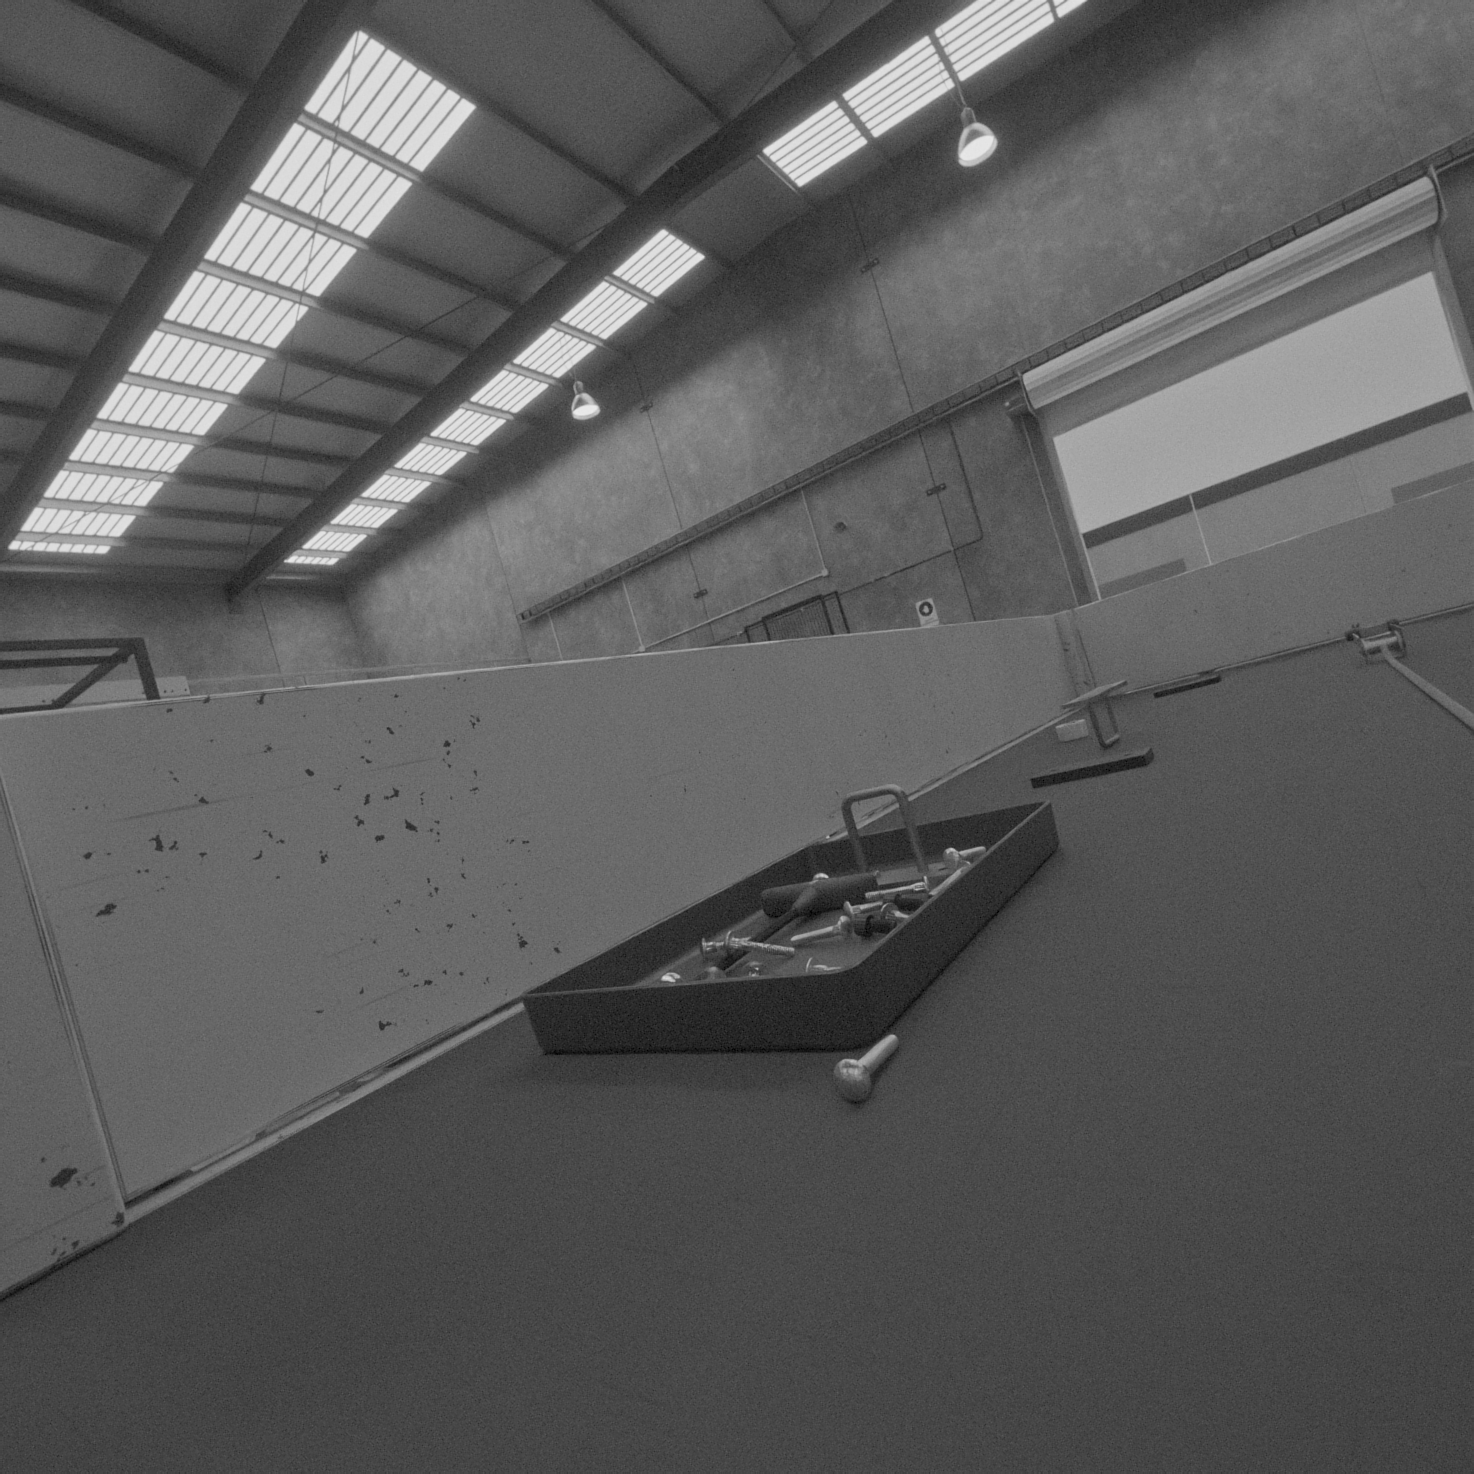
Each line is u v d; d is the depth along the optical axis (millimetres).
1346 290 9542
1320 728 743
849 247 12631
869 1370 163
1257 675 1481
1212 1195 184
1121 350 10446
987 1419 144
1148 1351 149
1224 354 10253
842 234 12660
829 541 13525
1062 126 10880
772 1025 340
